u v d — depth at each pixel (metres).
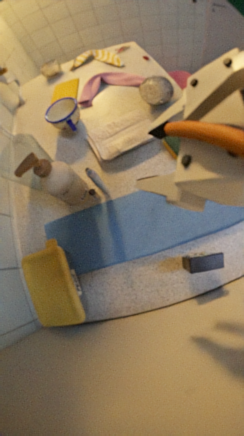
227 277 0.338
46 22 0.553
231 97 0.053
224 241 0.357
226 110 0.056
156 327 0.262
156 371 0.135
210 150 0.063
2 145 0.468
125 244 0.384
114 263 0.379
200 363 0.123
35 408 0.072
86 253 0.394
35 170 0.278
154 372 0.134
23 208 0.464
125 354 0.192
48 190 0.317
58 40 0.735
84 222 0.411
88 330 0.321
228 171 0.054
